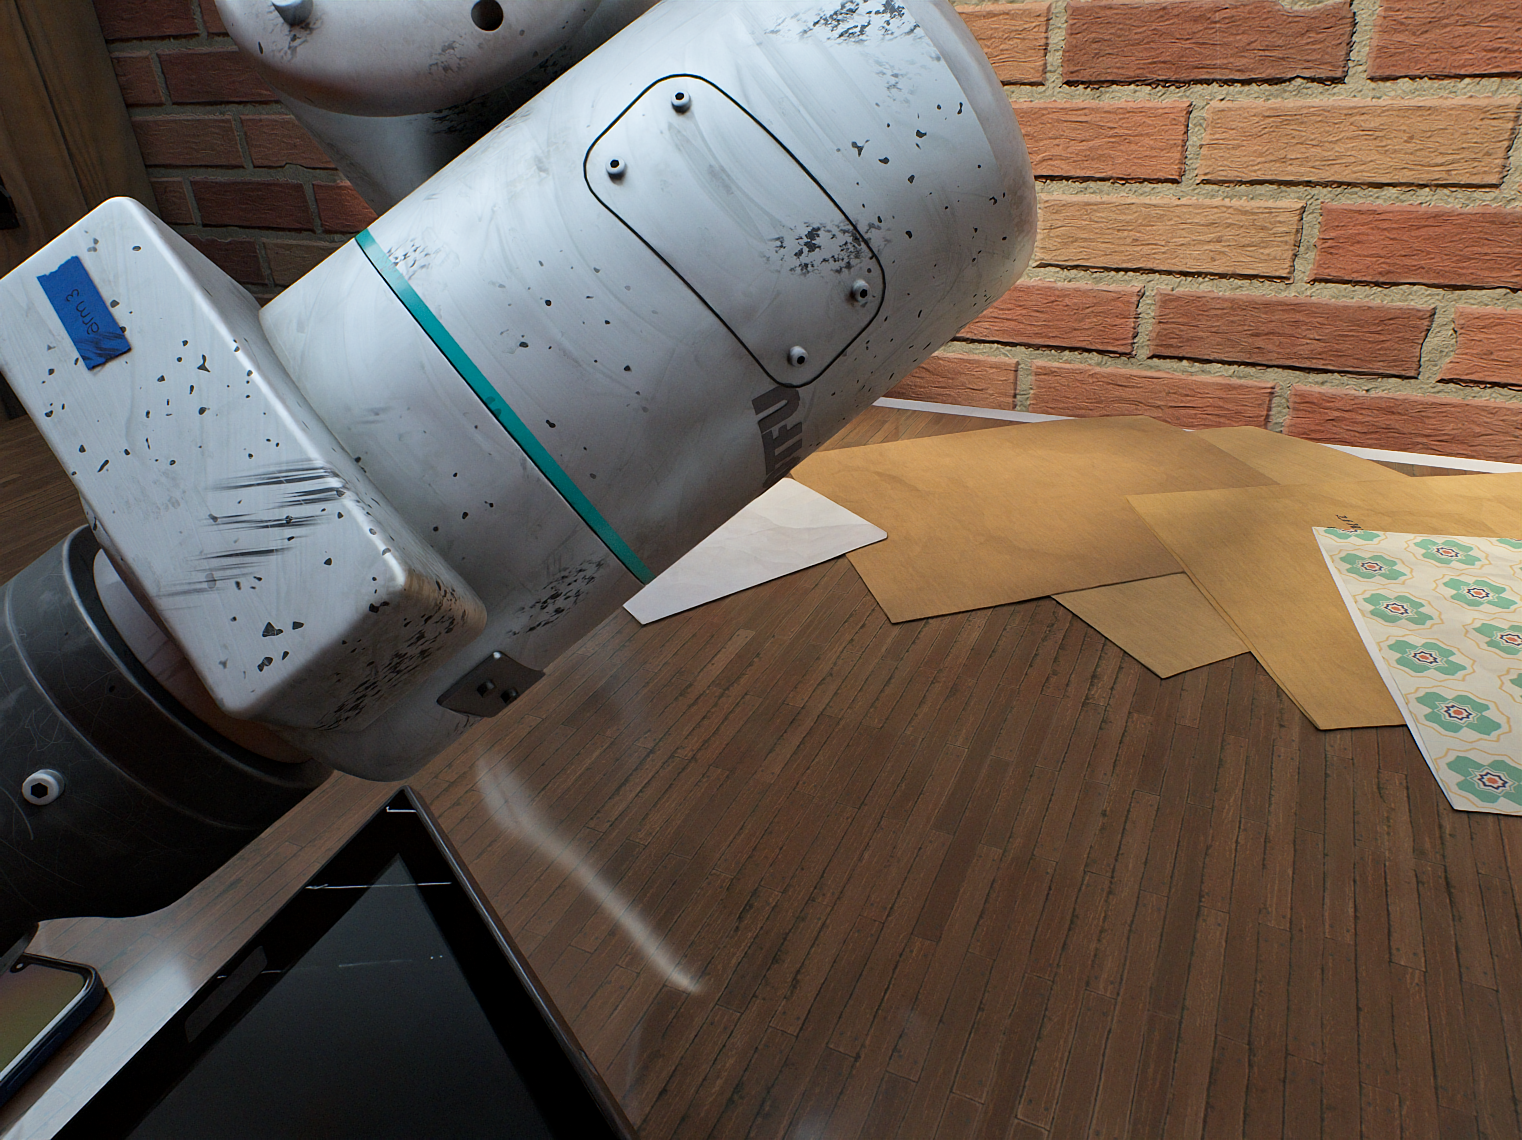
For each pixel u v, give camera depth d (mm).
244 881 443
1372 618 574
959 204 204
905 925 403
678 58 195
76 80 1290
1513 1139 318
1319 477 744
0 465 907
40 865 195
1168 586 619
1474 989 365
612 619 621
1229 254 866
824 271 197
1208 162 842
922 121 195
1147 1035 356
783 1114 337
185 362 172
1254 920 397
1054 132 882
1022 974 380
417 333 187
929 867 430
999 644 575
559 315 187
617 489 199
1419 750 479
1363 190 804
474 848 453
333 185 1261
